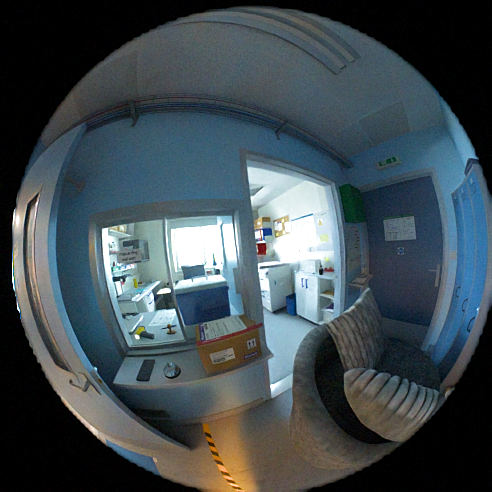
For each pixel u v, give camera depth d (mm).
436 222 462
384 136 645
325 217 1739
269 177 1958
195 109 488
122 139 343
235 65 267
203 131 571
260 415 570
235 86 443
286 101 590
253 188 2340
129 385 200
